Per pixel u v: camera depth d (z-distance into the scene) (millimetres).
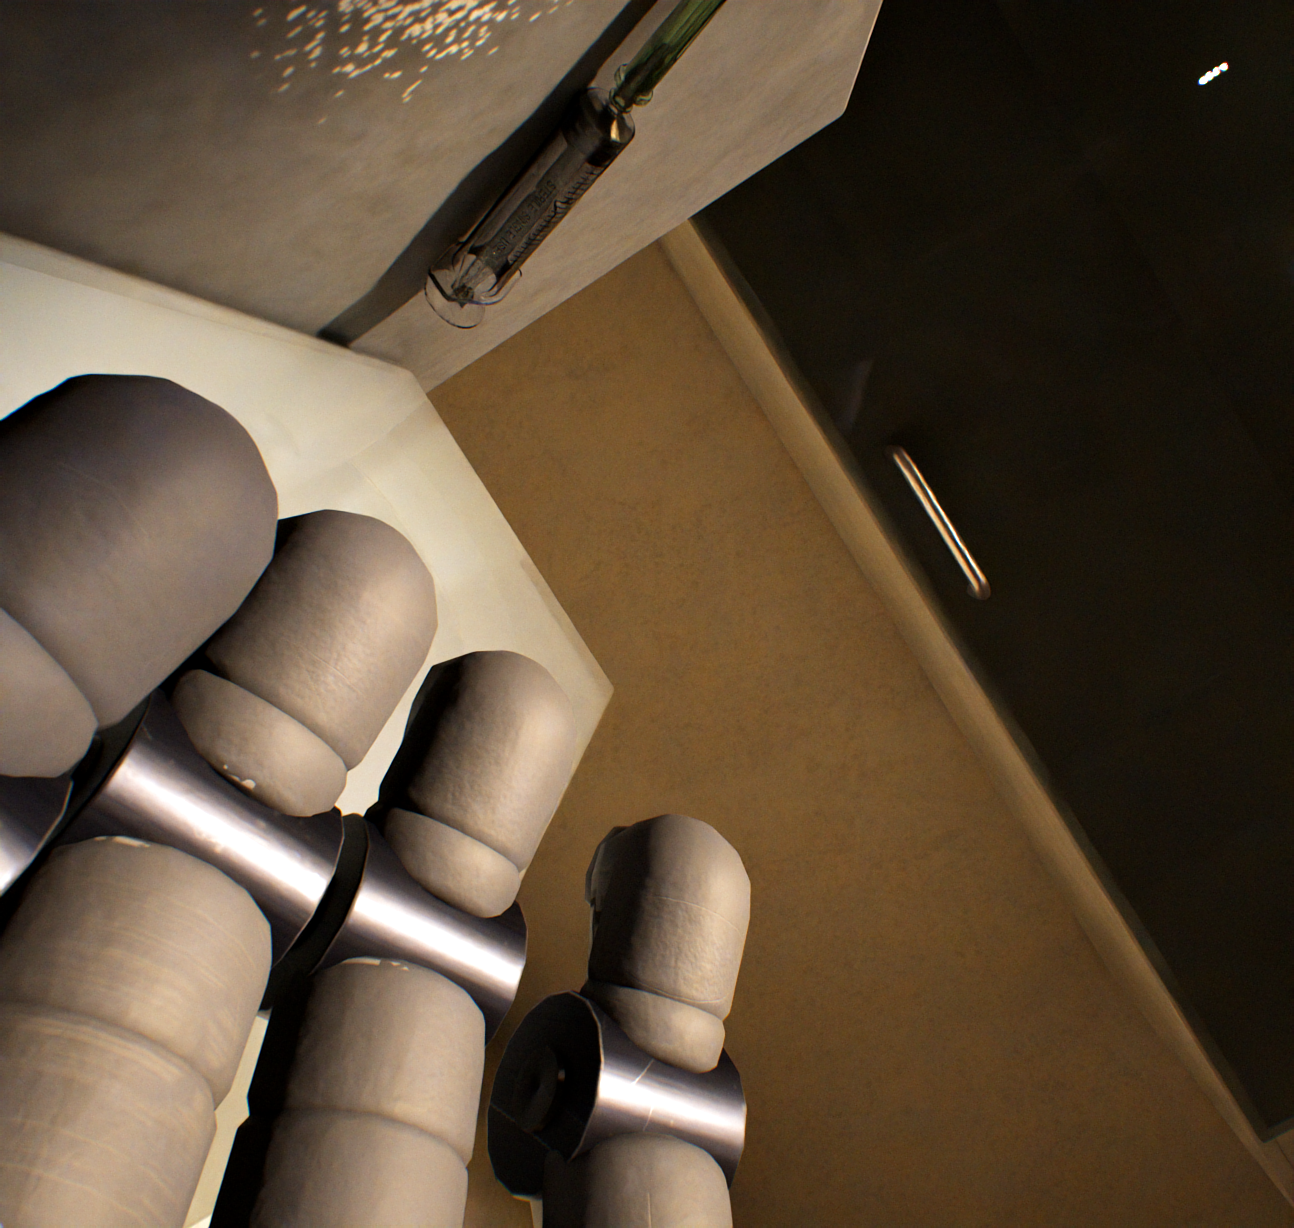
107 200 160
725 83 273
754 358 783
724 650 1060
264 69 152
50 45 124
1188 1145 1086
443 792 76
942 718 1053
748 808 1076
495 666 82
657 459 1043
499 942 76
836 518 944
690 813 1081
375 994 67
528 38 190
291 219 201
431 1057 66
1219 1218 1092
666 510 1048
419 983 69
